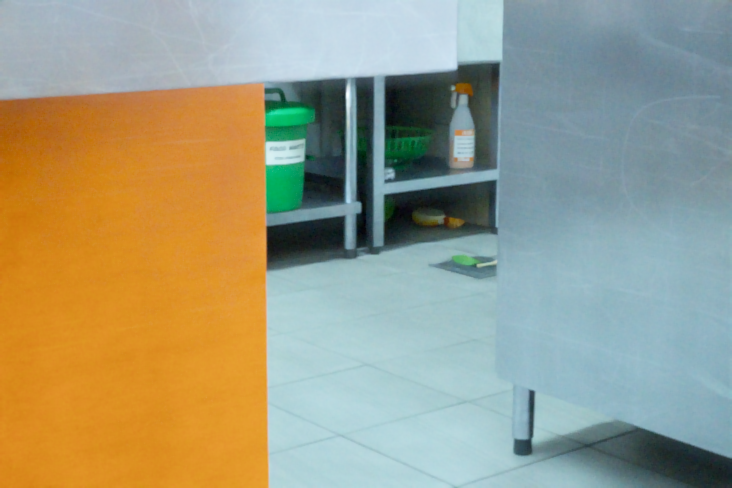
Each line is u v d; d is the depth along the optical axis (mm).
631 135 1962
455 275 3563
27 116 883
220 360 1010
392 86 4477
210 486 1023
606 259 2030
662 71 1903
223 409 1018
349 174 3695
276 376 2696
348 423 2423
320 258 3761
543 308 2148
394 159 3988
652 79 1919
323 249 3883
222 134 978
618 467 2217
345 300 3298
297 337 2977
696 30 1849
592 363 2079
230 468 1031
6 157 879
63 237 913
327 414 2471
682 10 1863
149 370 972
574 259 2082
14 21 647
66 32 665
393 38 792
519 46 2117
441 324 3084
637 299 1992
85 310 933
